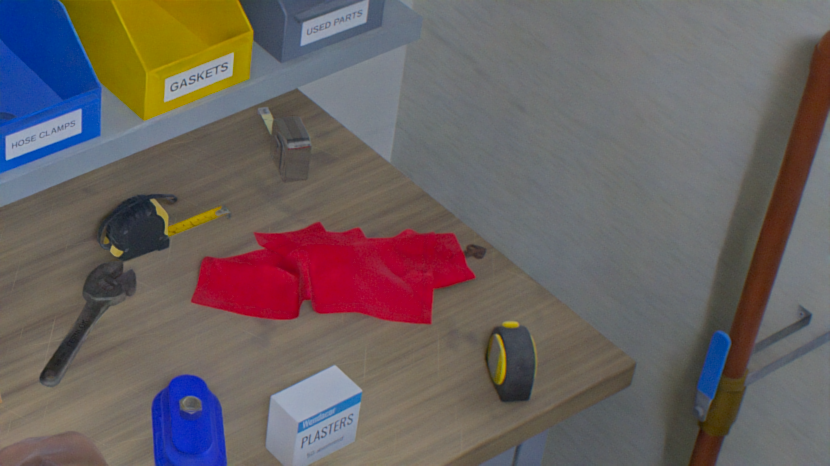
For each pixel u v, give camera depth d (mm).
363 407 2115
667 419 2472
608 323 2505
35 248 2312
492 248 2314
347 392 2025
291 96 2541
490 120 2564
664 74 2264
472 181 2642
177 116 2094
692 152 2270
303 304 2239
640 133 2332
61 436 2035
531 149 2514
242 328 2209
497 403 2120
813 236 2156
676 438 2470
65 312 2228
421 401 2122
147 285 2263
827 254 2148
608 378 2153
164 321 2217
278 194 2389
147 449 2067
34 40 2114
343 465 2051
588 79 2377
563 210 2502
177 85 2079
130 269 2262
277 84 2156
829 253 2145
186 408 2046
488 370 2159
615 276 2461
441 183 2703
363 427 2093
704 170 2263
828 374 2209
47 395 2127
